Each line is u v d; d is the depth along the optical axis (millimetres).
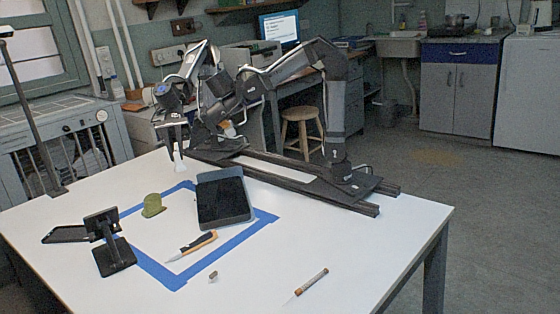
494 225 2176
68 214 1296
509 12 3087
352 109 3399
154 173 1530
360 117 3531
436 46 3045
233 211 1137
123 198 1361
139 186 1436
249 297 860
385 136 3536
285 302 835
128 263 999
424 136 3443
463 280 1820
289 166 1437
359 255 951
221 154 1542
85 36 2158
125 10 2376
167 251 1048
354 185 1179
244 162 1537
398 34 3683
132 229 1168
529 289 1732
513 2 3047
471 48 2889
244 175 1423
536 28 2814
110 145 1916
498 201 2390
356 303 812
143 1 2313
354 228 1056
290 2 3483
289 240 1036
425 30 3520
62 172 1818
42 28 2043
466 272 1866
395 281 862
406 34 3634
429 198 2501
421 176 2779
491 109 2952
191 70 1337
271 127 3580
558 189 2445
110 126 1897
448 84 3054
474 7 3232
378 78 4058
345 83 1074
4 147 1580
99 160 1887
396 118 3945
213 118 1139
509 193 2460
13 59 1971
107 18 2303
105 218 998
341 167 1184
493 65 2836
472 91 2993
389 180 2774
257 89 1115
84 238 1150
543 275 1799
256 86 1111
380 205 1148
